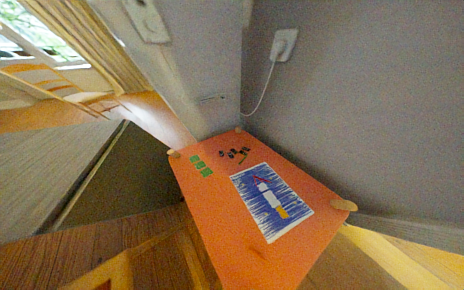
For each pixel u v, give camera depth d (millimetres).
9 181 285
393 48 188
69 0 1572
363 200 422
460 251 275
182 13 260
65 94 2489
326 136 379
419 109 205
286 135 535
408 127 228
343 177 428
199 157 525
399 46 183
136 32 248
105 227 722
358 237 675
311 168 541
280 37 299
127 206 379
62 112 1936
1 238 202
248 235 312
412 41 173
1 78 1957
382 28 185
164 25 249
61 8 1534
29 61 1966
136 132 548
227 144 590
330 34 233
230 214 350
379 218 387
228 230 321
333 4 208
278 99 441
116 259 259
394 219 347
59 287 545
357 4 189
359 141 312
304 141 470
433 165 234
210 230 321
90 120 1727
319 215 347
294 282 251
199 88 432
